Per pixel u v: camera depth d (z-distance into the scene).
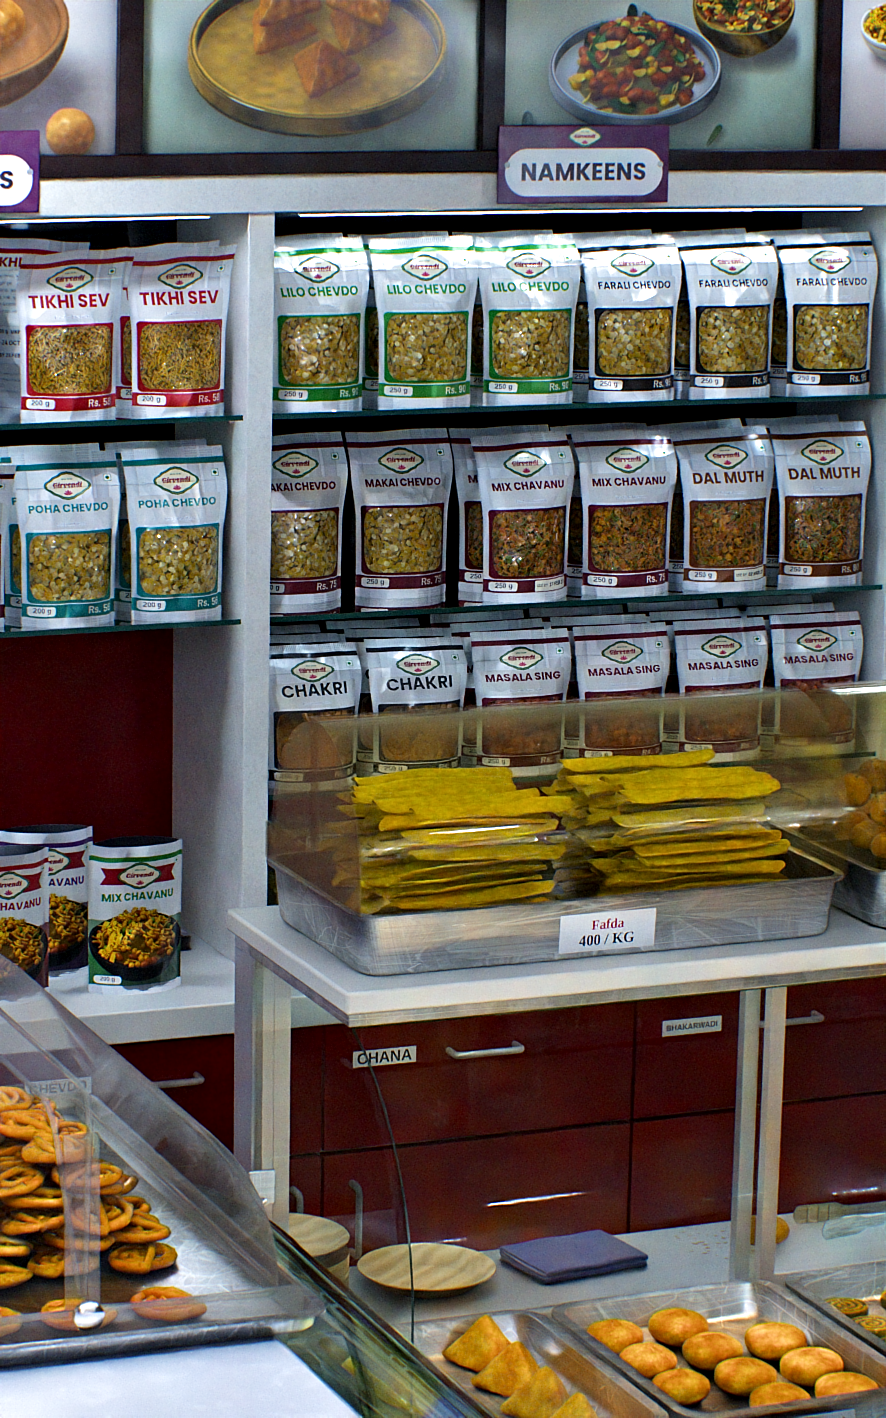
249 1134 4.033
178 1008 5.239
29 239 5.326
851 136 5.543
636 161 5.405
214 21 5.165
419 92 5.291
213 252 5.241
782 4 5.465
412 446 5.519
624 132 5.390
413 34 5.272
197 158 5.176
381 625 5.645
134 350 5.249
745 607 5.845
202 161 5.179
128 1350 2.834
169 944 5.311
